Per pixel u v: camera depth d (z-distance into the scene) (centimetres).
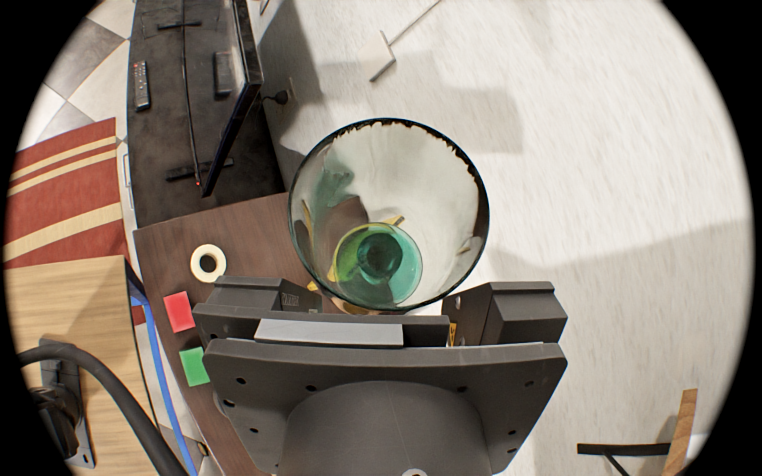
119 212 100.0
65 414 20.7
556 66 31.1
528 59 33.5
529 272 42.2
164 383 89.1
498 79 37.7
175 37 74.4
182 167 72.7
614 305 33.2
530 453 47.3
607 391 35.1
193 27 58.6
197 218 47.2
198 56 55.9
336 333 9.1
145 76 67.1
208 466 99.9
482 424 9.5
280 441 10.1
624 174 29.0
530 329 10.4
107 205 97.1
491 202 44.3
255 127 83.0
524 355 8.3
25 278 26.9
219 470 101.9
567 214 36.1
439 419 7.6
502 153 40.9
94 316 34.0
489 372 8.3
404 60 48.4
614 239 31.8
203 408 41.9
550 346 8.5
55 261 80.1
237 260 49.9
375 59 51.5
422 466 6.3
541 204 38.5
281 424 9.6
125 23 102.1
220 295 11.0
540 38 31.2
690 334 24.8
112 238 97.1
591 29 25.7
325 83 65.6
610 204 31.3
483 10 35.2
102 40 94.6
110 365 34.0
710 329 22.4
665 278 27.2
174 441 95.3
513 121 38.2
